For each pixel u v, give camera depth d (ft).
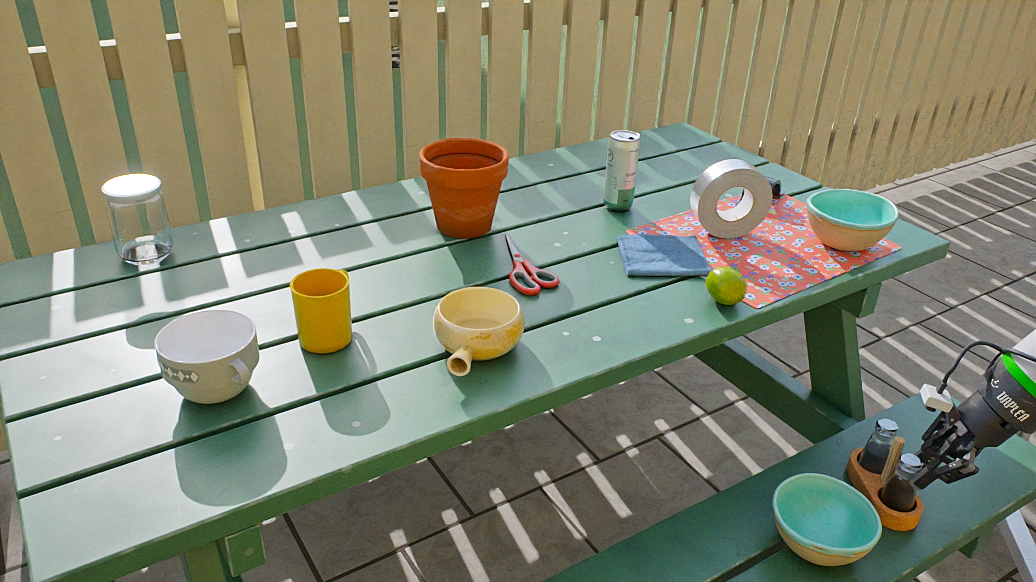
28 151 5.520
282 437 3.329
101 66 5.523
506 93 7.336
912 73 10.491
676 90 8.429
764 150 9.615
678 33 8.100
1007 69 11.651
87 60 5.464
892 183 11.803
